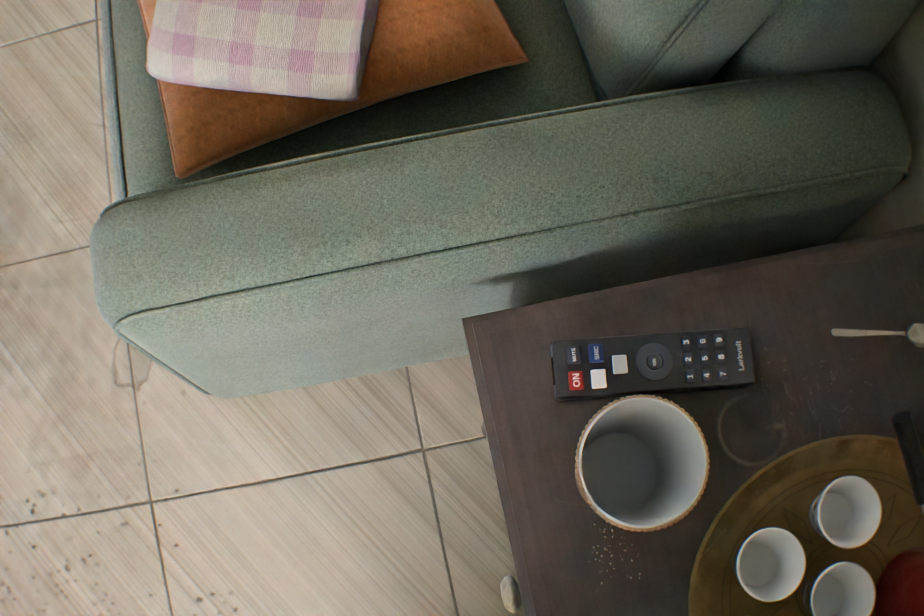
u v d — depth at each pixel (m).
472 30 0.980
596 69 0.991
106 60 1.088
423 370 1.421
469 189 0.850
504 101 1.049
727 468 0.834
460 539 1.365
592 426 0.731
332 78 0.903
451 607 1.343
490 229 0.849
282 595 1.344
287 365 1.068
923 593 0.731
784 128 0.866
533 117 0.881
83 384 1.413
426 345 1.138
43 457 1.386
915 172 0.982
